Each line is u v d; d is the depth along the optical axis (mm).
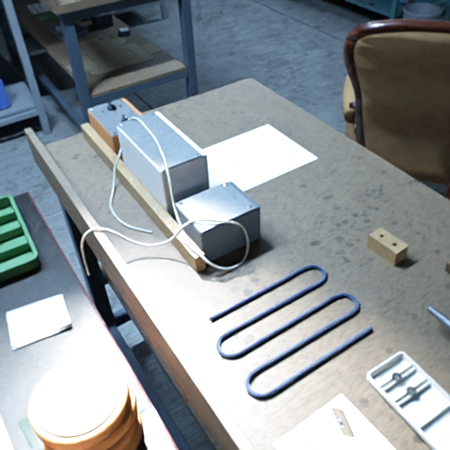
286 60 3893
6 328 1040
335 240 1059
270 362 835
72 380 798
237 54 4008
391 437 741
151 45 3057
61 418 751
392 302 930
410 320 898
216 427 742
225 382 818
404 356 830
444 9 4201
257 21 4537
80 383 794
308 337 869
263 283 975
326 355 840
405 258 1013
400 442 736
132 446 823
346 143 1336
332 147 1323
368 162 1267
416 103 1922
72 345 1003
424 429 745
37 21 3442
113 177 1215
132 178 1178
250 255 1034
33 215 1311
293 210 1136
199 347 870
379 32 1700
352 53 1811
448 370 821
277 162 1279
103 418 749
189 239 1016
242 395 800
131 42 3110
